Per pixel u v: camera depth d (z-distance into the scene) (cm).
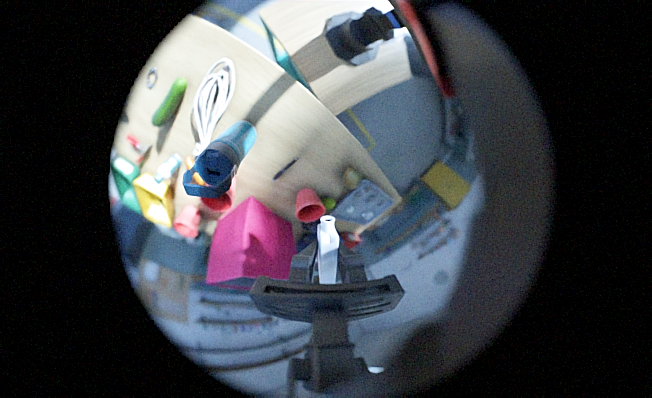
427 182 233.2
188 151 19.6
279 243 39.9
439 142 196.3
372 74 33.7
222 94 16.1
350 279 9.9
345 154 41.6
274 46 32.8
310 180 44.0
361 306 7.7
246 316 103.5
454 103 115.5
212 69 11.0
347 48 24.3
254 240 29.6
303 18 14.9
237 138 16.7
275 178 37.4
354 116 114.9
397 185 240.0
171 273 55.2
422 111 133.0
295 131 30.6
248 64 15.1
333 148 38.4
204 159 11.0
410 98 114.9
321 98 35.9
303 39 20.3
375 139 143.6
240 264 21.4
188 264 89.5
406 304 178.3
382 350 94.7
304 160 37.7
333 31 19.8
